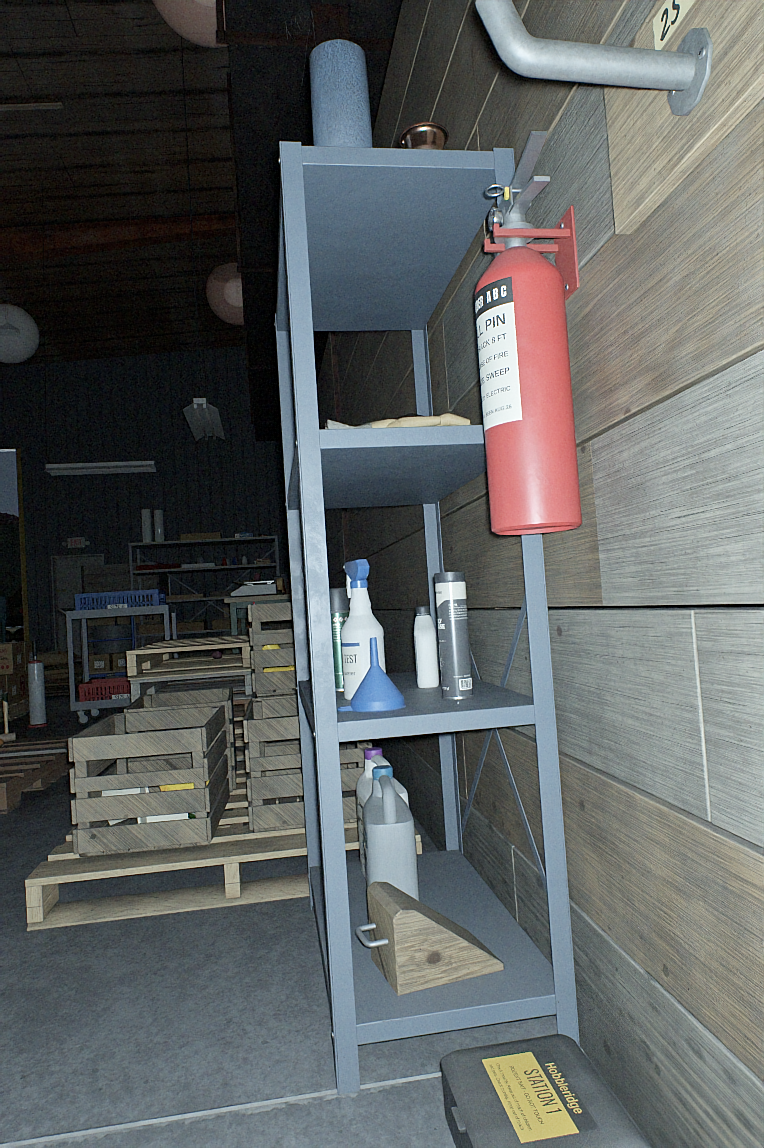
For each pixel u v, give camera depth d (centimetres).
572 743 121.6
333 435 122.7
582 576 113.8
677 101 76.8
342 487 163.8
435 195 136.5
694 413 81.7
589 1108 96.0
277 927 180.7
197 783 204.4
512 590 146.5
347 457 131.0
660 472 89.3
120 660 843.4
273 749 259.1
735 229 73.2
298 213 123.3
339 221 143.5
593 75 73.0
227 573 1529.2
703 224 78.3
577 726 119.2
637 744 99.8
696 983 88.1
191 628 977.6
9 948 178.7
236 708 388.3
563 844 124.8
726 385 75.9
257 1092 119.3
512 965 134.3
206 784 215.6
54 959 171.3
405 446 124.9
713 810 83.2
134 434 1516.3
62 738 418.7
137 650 325.0
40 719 567.0
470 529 173.5
